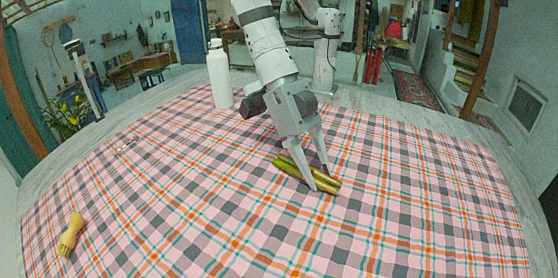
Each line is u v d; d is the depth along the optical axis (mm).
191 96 785
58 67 1206
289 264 250
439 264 205
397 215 302
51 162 410
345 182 380
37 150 495
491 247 186
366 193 352
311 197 354
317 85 747
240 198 355
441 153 432
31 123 442
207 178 397
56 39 1043
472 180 336
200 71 1131
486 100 1720
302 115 316
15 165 654
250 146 487
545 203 498
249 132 539
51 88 1187
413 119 588
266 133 533
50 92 1185
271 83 319
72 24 1173
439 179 358
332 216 317
